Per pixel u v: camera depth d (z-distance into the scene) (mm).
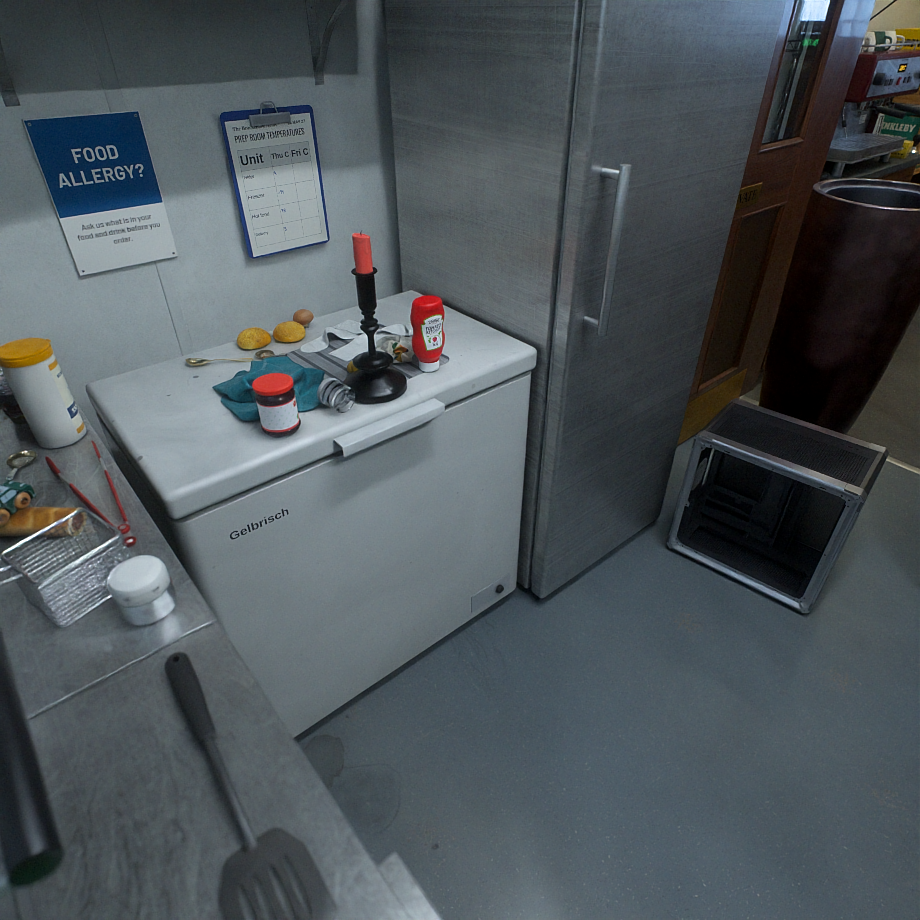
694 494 2020
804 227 1892
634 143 1213
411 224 1654
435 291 1686
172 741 608
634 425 1744
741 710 1620
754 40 1309
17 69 1127
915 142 2965
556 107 1165
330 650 1450
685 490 1944
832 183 1938
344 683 1547
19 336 1316
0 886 345
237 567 1158
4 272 1250
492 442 1490
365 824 1393
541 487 1655
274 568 1219
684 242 1486
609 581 1987
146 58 1242
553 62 1134
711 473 2059
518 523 1738
